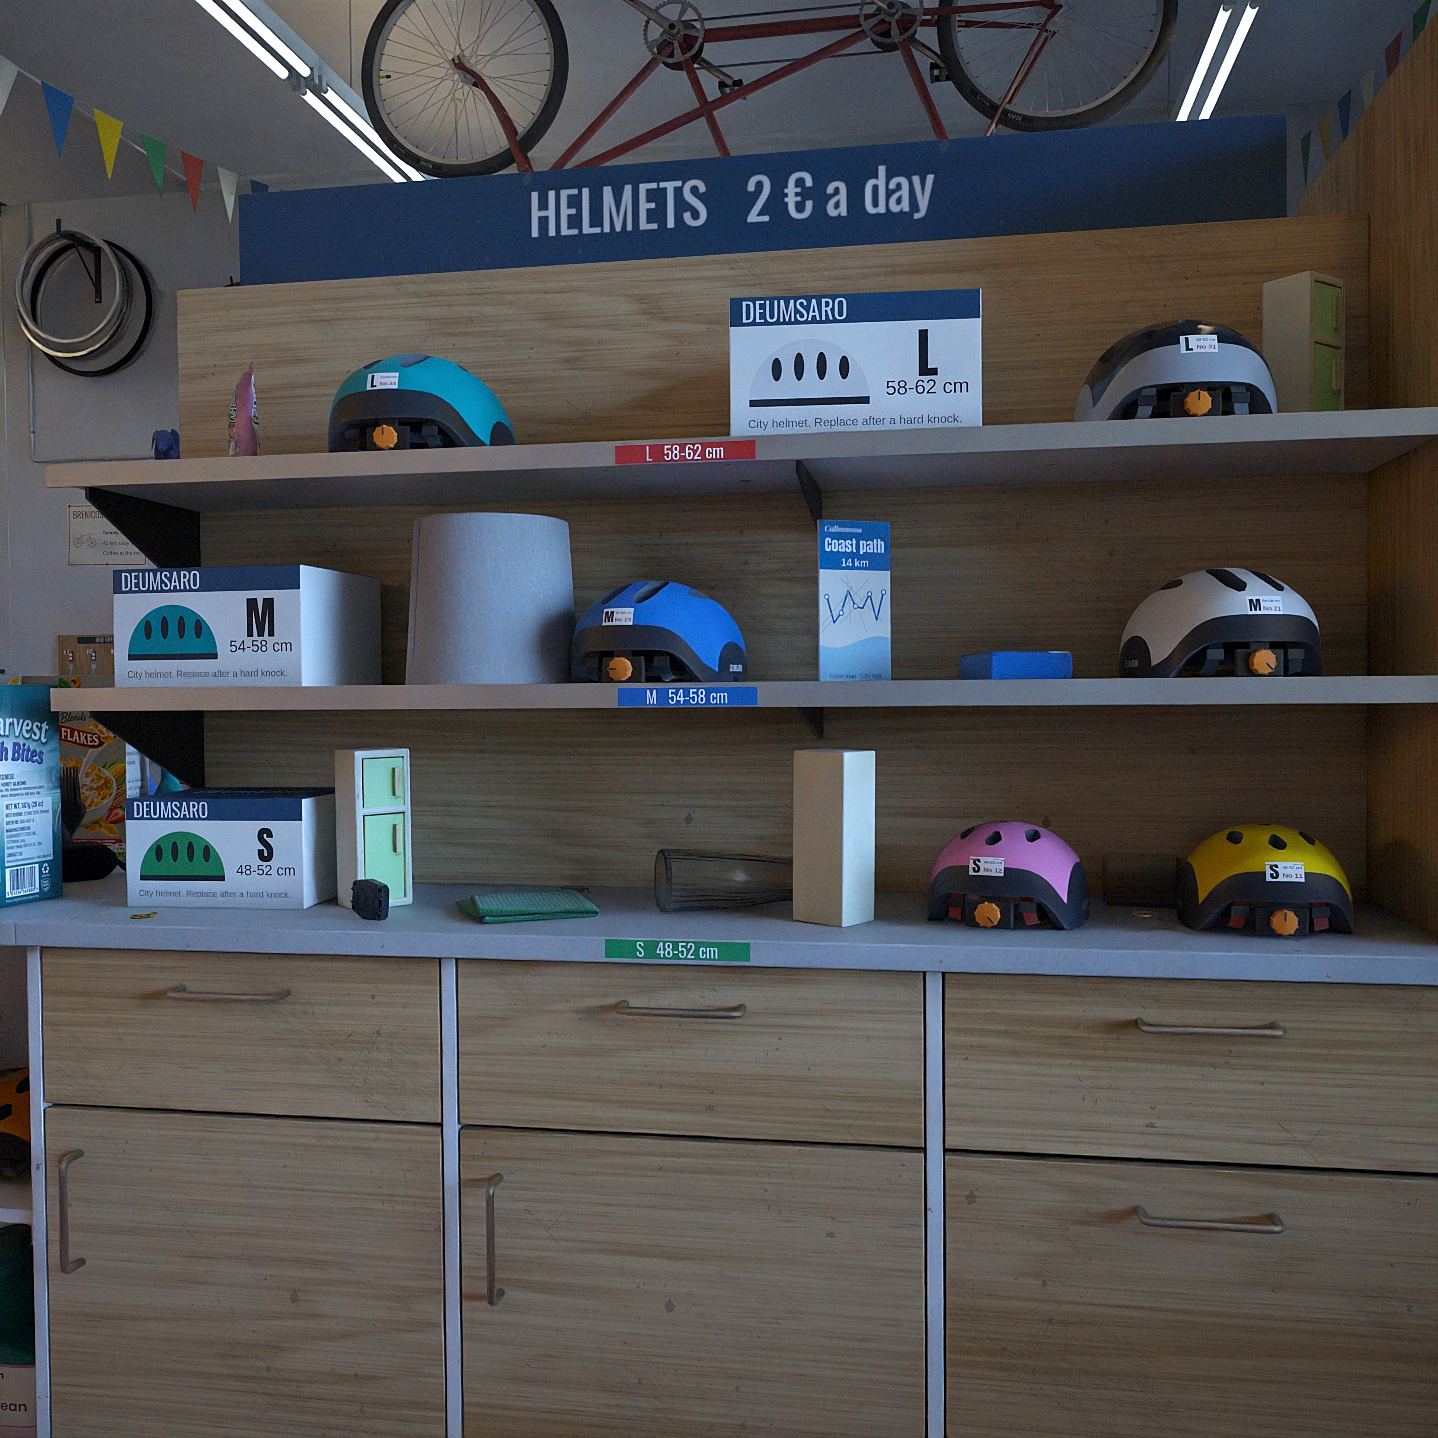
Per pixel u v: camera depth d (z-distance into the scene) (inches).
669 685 61.51
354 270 76.69
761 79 147.31
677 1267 60.64
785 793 72.87
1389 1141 55.24
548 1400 61.88
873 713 71.93
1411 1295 55.25
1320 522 67.77
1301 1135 55.83
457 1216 62.41
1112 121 211.51
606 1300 61.26
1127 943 57.03
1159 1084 56.77
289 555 77.51
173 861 68.55
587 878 74.93
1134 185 69.19
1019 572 70.41
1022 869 59.17
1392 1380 55.47
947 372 60.82
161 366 240.94
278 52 147.41
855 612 66.16
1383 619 65.11
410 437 64.41
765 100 204.18
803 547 72.34
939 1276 58.60
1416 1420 55.35
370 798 67.46
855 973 58.88
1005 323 70.19
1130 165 69.20
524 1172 61.78
